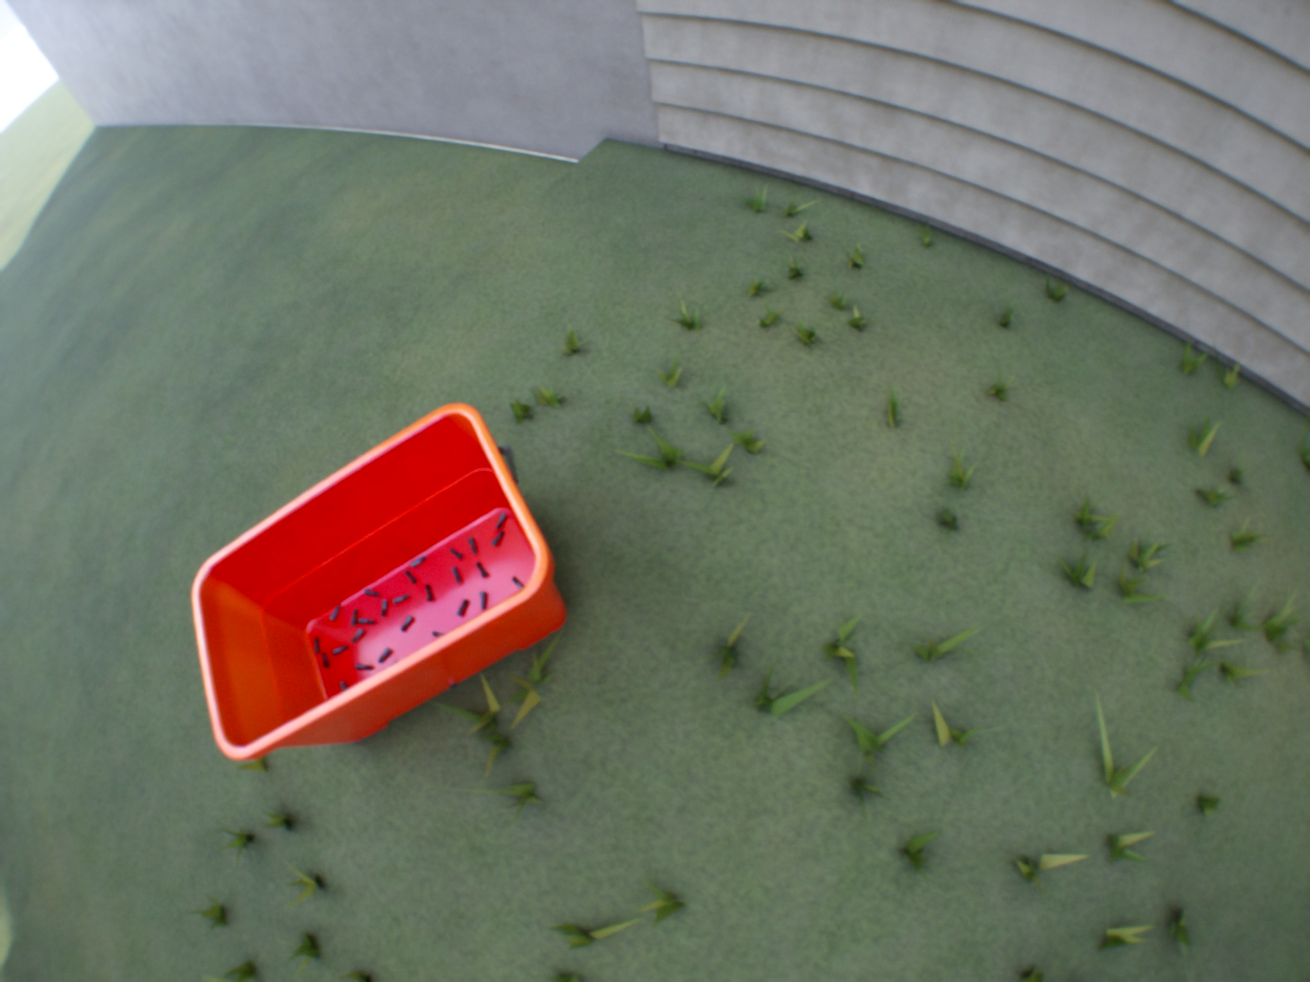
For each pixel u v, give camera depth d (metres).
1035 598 0.727
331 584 0.838
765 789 0.683
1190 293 0.788
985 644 0.714
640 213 1.233
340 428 1.084
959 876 0.580
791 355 0.987
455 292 1.209
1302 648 0.571
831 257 1.085
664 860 0.658
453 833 0.708
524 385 1.049
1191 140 0.591
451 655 0.666
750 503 0.873
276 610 0.805
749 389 0.968
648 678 0.776
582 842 0.683
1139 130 0.643
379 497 0.776
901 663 0.726
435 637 0.825
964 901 0.563
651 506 0.897
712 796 0.689
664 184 1.273
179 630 0.929
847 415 0.915
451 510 0.863
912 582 0.775
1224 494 0.721
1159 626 0.662
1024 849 0.576
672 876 0.647
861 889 0.599
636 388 1.005
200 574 0.689
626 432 0.966
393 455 0.740
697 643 0.789
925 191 1.026
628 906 0.635
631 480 0.923
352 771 0.766
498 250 1.253
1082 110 0.695
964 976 0.514
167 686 0.875
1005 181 0.892
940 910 0.565
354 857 0.702
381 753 0.775
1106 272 0.888
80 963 0.602
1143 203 0.739
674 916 0.621
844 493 0.855
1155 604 0.678
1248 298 0.694
